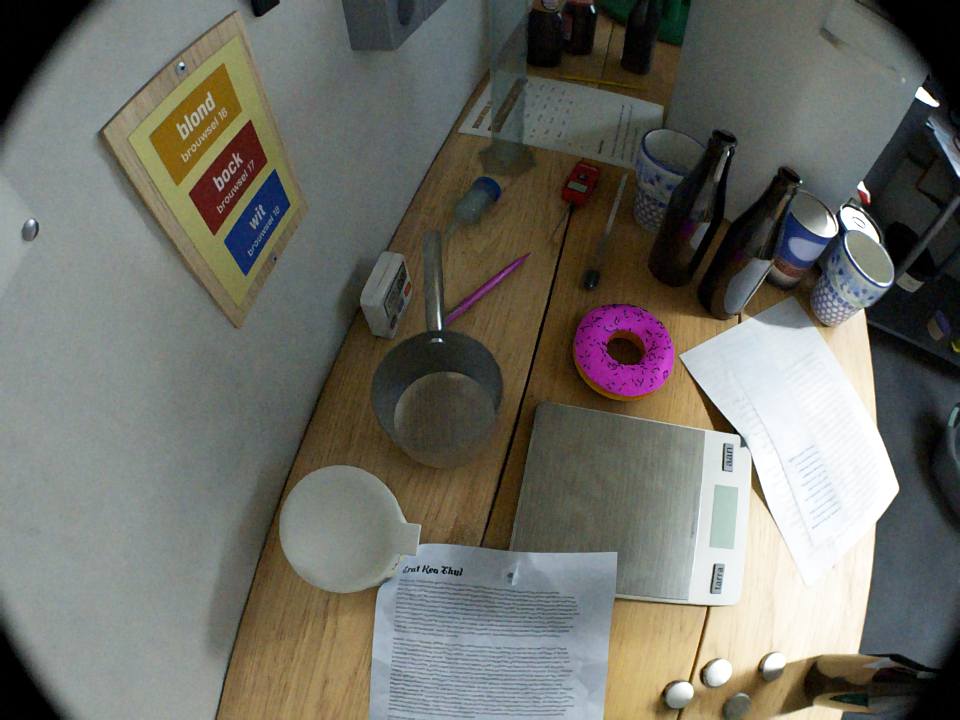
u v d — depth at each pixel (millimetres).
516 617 395
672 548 398
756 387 484
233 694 356
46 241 145
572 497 422
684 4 955
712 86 459
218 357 313
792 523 419
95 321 192
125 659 226
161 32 160
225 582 364
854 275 424
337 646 385
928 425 1320
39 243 141
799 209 459
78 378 186
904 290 1251
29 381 152
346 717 355
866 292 425
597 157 639
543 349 509
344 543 346
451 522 436
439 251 461
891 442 1305
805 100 371
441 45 530
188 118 205
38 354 155
